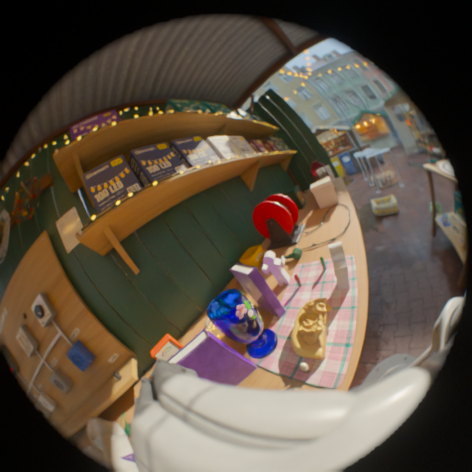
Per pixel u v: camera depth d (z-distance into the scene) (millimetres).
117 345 299
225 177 633
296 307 283
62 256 251
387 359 248
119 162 241
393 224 843
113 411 162
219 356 177
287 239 564
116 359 281
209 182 549
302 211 799
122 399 228
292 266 428
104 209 224
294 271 396
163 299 461
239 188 762
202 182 488
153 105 473
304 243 489
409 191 668
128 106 355
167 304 466
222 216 663
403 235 642
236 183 756
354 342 128
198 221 586
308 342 164
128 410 176
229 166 490
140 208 314
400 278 510
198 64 282
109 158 310
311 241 465
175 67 246
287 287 361
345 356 121
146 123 285
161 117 301
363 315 148
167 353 325
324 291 260
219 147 473
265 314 333
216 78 489
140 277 426
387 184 1294
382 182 1480
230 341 320
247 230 745
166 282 478
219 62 301
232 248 669
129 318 377
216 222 638
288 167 1246
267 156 658
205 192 626
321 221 528
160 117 298
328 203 590
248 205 782
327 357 143
